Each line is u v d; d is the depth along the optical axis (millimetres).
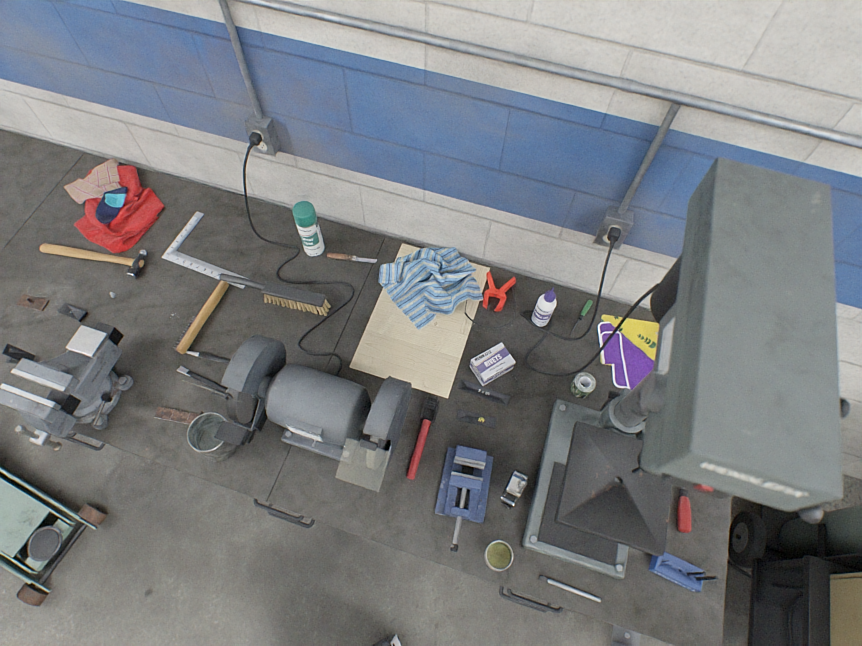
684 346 725
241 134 1589
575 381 1497
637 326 1639
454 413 1496
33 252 1708
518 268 1730
